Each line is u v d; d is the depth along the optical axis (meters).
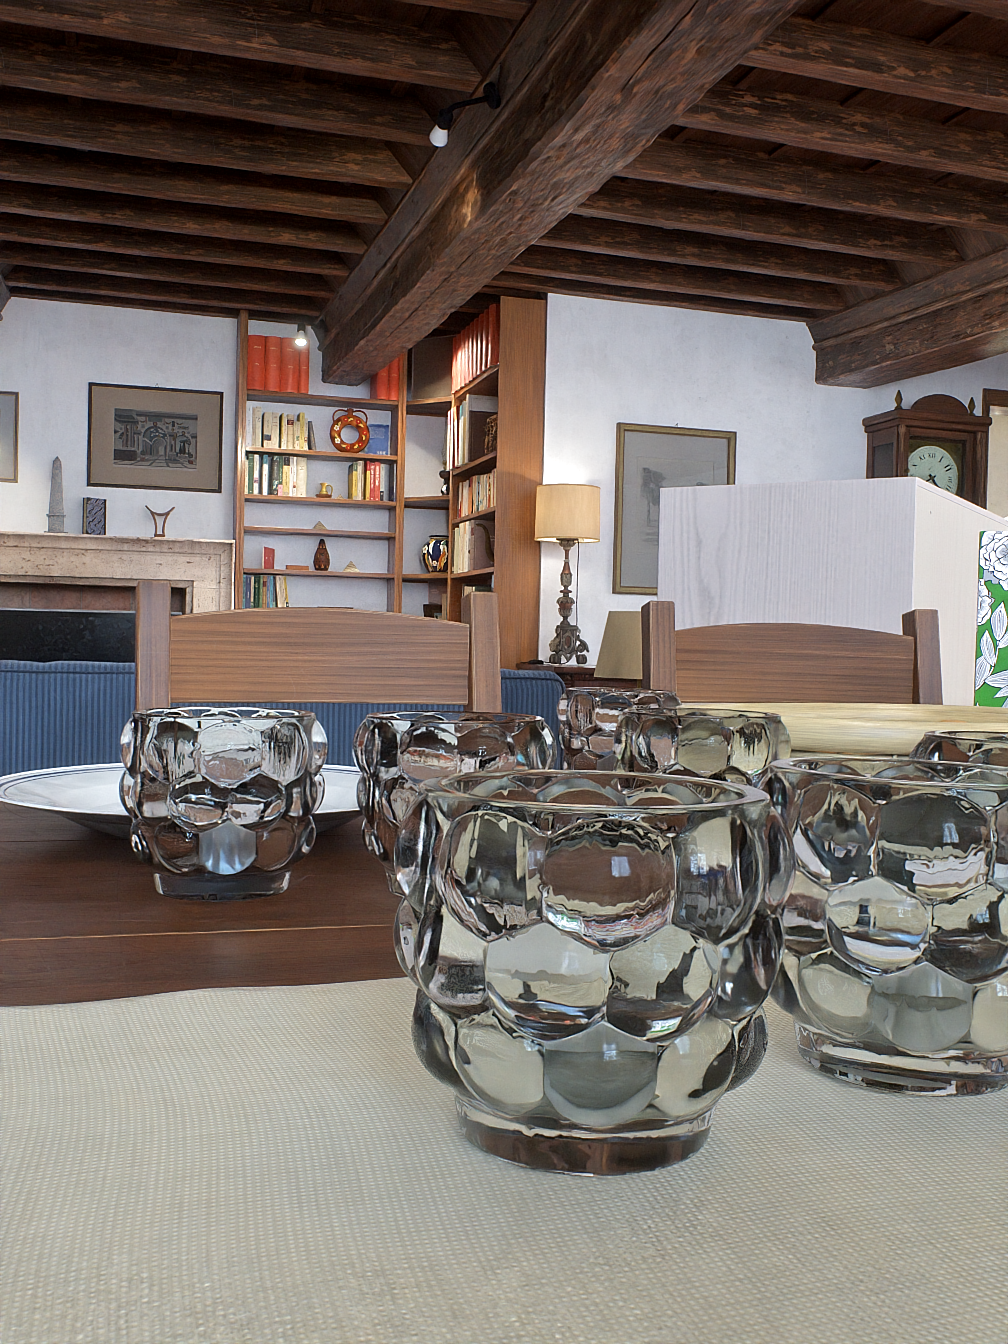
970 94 3.283
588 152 3.035
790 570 2.118
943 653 2.202
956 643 2.282
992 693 1.013
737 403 5.798
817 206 4.557
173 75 3.498
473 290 4.354
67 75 3.413
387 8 3.180
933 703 1.530
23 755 2.557
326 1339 0.198
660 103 2.748
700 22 2.384
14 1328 0.200
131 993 0.396
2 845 0.657
